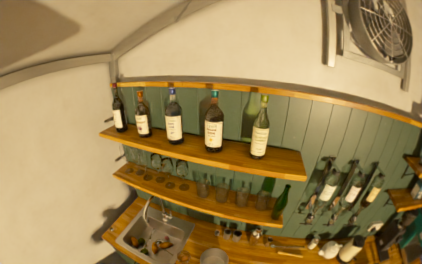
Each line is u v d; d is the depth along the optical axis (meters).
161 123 0.936
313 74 0.657
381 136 0.486
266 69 0.738
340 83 0.612
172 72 0.930
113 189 1.224
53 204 0.669
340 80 0.607
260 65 0.740
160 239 1.144
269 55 0.706
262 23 0.654
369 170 0.566
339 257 0.627
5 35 0.174
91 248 0.916
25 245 0.358
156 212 1.240
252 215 0.753
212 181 0.970
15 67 0.373
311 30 0.576
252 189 0.889
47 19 0.301
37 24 0.280
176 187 0.965
